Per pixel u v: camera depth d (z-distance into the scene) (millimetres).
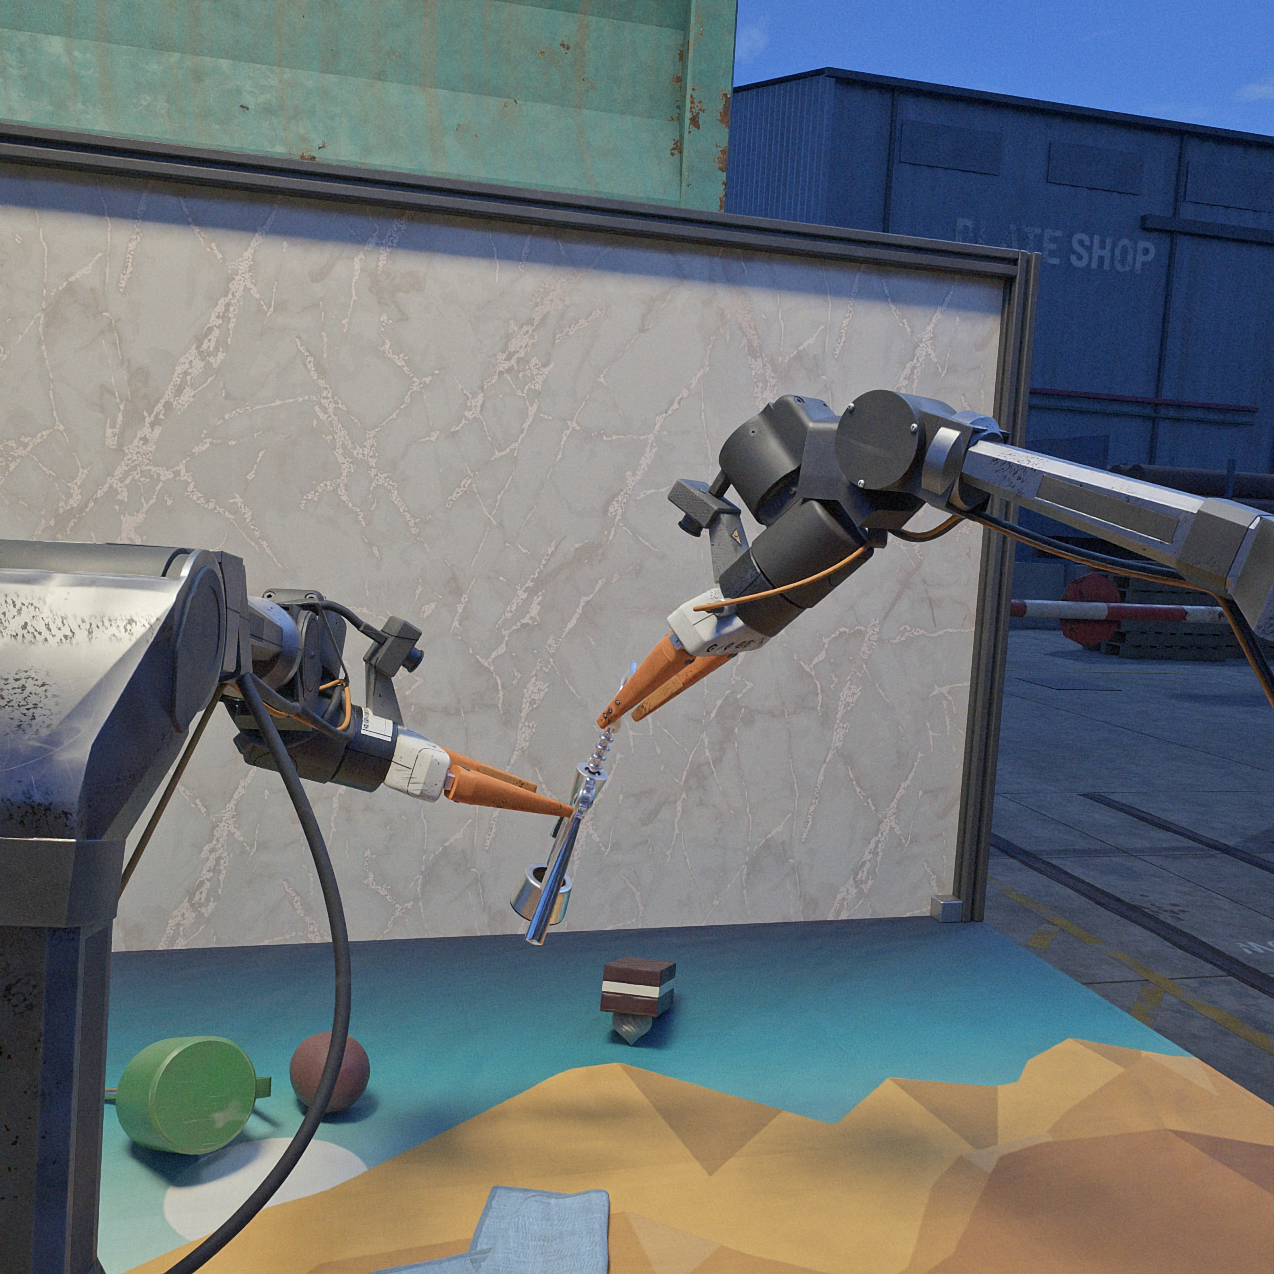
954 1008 1197
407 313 1229
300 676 670
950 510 646
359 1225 789
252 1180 834
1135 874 4512
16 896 345
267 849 1255
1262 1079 2846
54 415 1153
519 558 1290
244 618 491
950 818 1469
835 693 1408
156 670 382
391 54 1409
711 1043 1088
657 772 1361
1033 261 1379
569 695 1322
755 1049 1081
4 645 374
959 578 1434
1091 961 3569
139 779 377
